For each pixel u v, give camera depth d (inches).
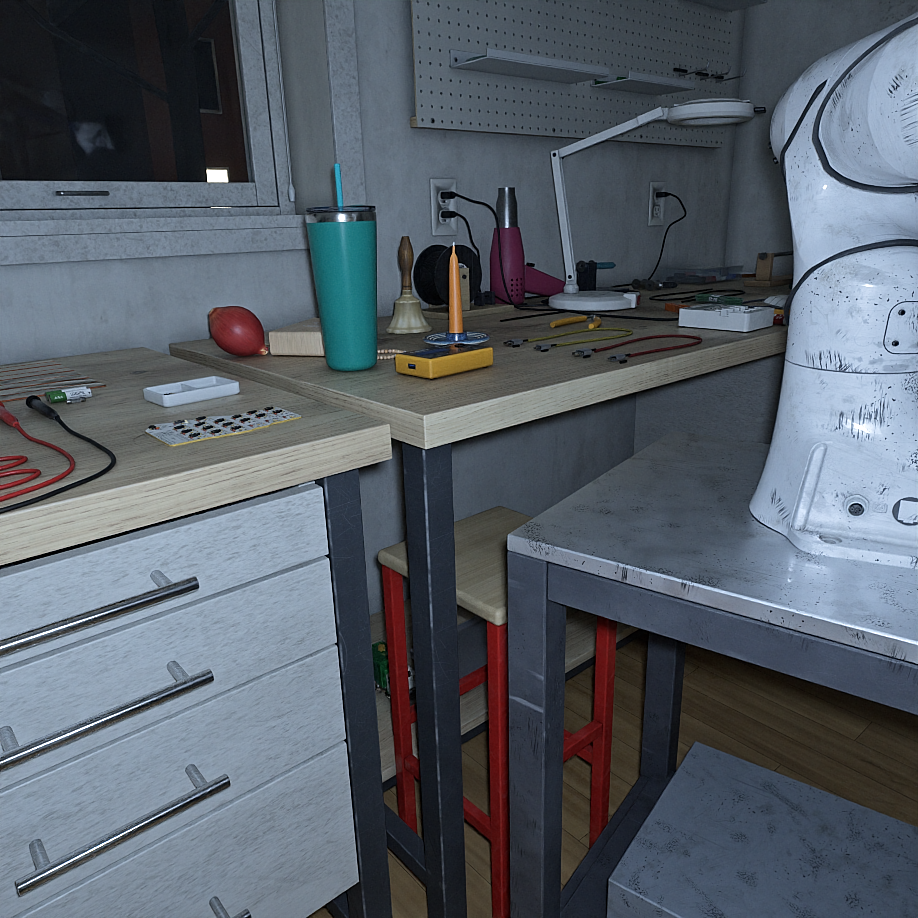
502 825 38.26
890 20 71.72
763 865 30.55
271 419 28.21
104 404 31.83
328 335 36.65
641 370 36.93
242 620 26.47
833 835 31.91
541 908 29.37
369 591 64.96
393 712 44.15
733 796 34.21
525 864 29.22
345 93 52.68
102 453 24.77
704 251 87.03
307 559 27.72
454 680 34.70
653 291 71.67
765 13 80.30
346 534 28.65
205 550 24.92
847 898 28.97
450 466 31.46
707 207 85.44
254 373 39.23
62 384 36.10
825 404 23.07
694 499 27.73
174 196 53.22
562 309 57.11
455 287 42.18
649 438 79.15
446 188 60.49
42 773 23.12
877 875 29.93
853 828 32.24
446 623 33.47
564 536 24.87
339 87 52.29
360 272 35.48
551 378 34.17
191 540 24.51
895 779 51.91
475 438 69.27
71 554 22.36
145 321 47.54
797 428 23.92
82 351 45.51
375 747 32.27
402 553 40.39
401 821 42.55
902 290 21.31
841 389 22.66
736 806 33.63
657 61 72.78
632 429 85.54
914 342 21.84
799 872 30.18
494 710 36.24
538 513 77.79
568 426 77.82
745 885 29.67
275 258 52.36
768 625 20.50
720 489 28.65
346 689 30.43
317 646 28.94
